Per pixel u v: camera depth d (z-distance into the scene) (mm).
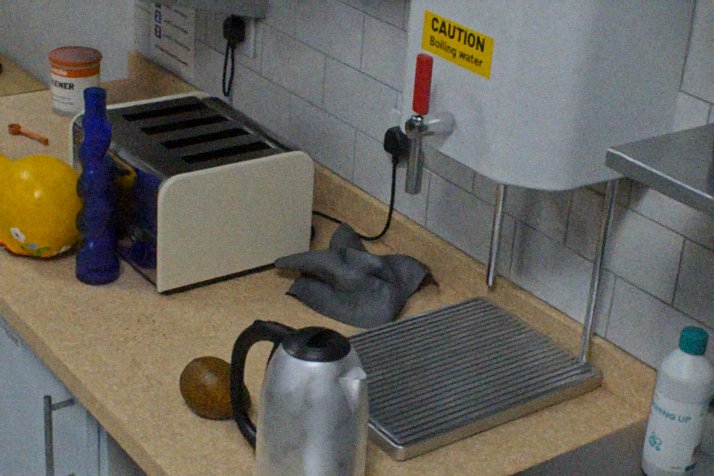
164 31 2721
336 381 1481
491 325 1929
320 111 2313
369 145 2214
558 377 1810
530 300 1937
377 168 2208
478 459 1670
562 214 1866
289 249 2096
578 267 1861
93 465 1908
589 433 1740
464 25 1594
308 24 2290
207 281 2028
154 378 1790
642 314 1778
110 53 2961
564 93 1542
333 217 2293
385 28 2114
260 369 1829
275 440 1507
